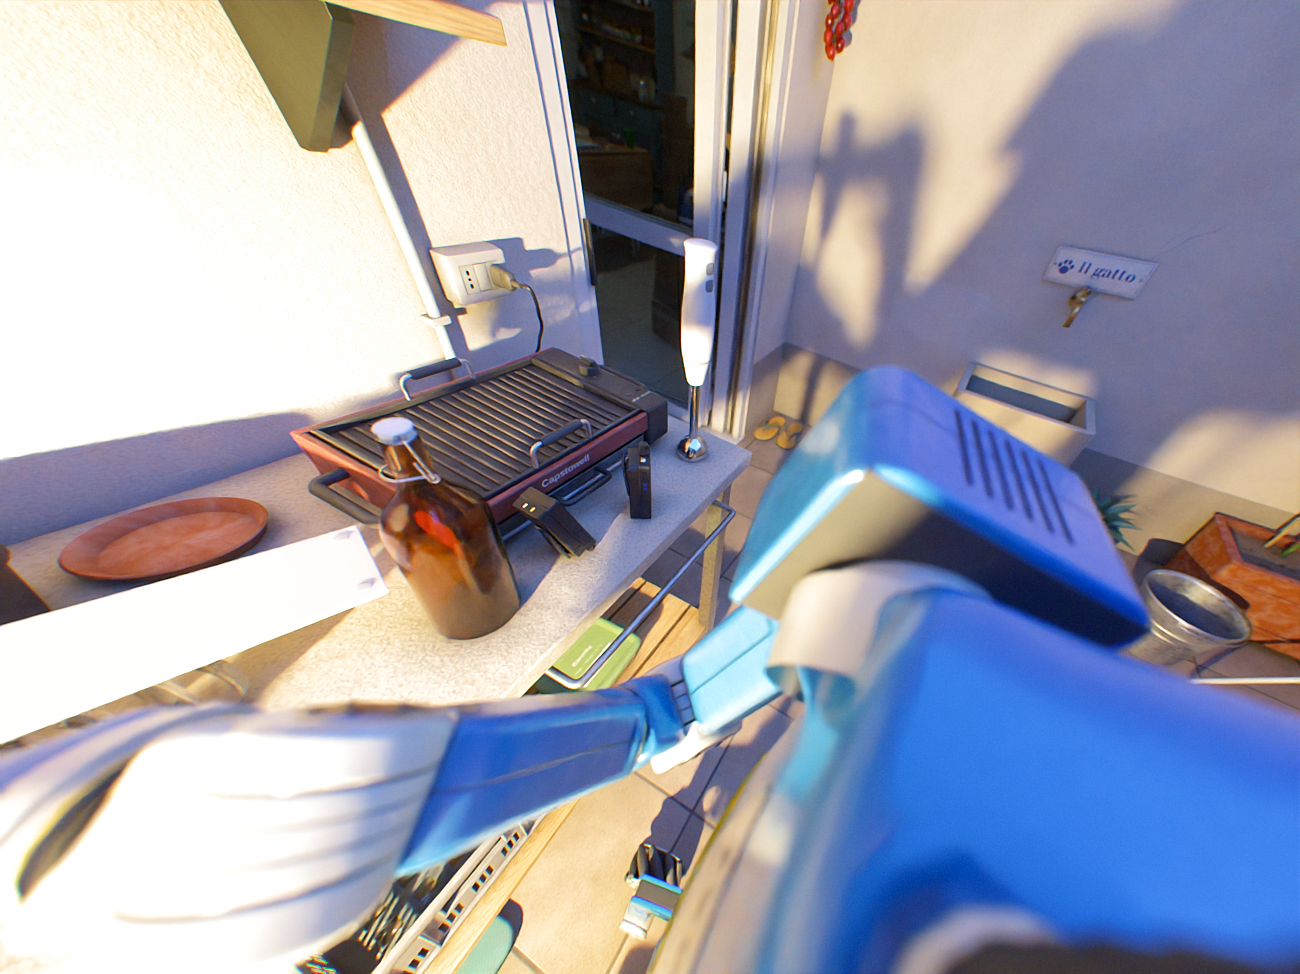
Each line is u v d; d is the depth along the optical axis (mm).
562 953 1029
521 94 857
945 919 118
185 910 177
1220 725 165
